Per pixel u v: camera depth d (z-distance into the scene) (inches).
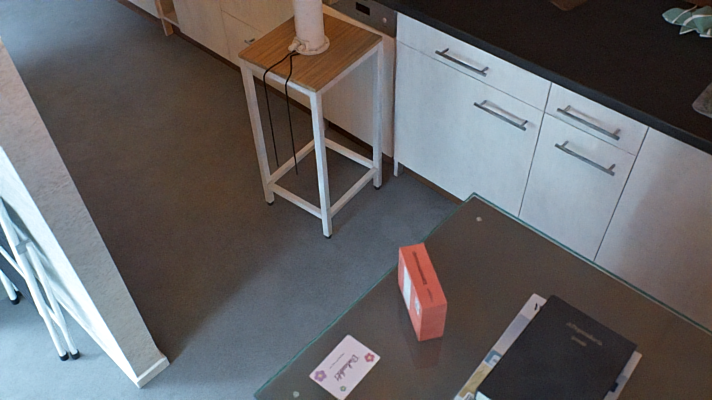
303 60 83.53
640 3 83.27
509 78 79.71
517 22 80.76
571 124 77.14
